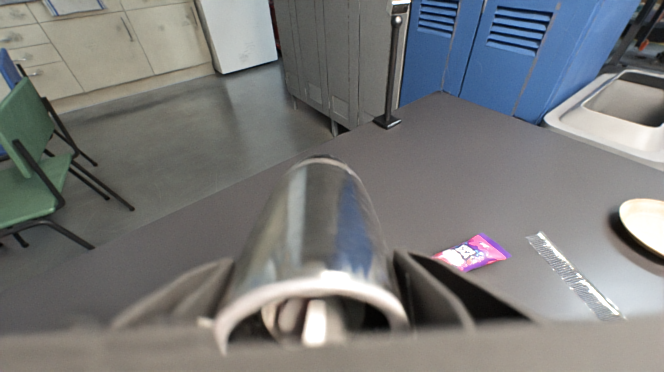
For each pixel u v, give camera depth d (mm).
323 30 1611
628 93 1015
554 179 596
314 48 1762
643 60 2486
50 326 404
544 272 436
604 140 719
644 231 482
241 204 577
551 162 639
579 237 483
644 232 480
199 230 528
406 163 658
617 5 788
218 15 2777
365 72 1482
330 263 60
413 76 1244
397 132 763
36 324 407
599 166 622
